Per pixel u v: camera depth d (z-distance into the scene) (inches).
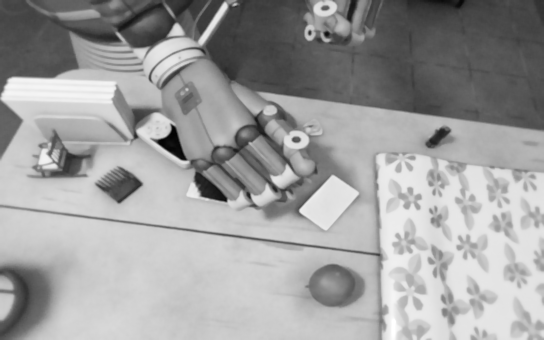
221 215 21.87
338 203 22.59
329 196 22.77
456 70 69.44
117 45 37.40
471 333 19.62
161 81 18.31
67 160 22.80
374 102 64.05
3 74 60.61
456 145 25.77
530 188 24.32
